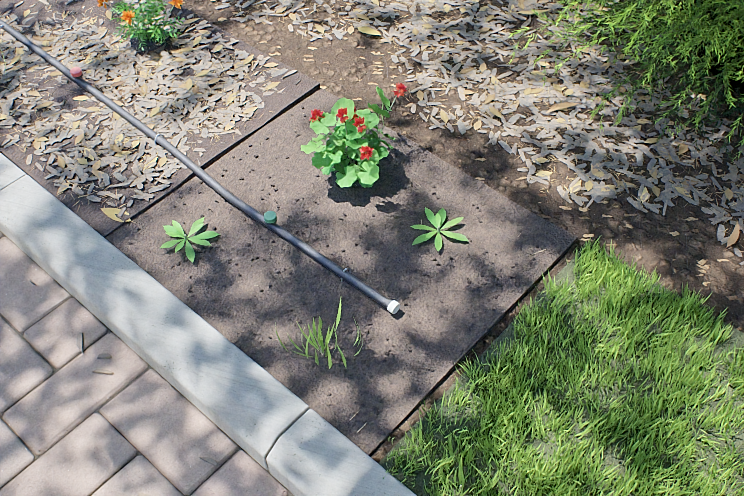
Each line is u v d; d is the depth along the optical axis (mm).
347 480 1218
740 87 1704
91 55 1895
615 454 1250
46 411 1379
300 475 1238
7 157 1690
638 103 1773
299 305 1449
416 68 1871
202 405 1344
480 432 1268
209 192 1623
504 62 1877
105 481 1300
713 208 1574
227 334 1413
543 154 1677
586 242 1487
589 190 1616
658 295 1418
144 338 1402
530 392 1301
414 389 1333
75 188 1624
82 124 1744
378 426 1292
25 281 1557
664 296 1415
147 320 1409
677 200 1594
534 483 1223
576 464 1219
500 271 1477
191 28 1956
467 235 1539
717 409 1282
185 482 1291
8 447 1337
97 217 1579
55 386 1409
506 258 1497
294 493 1271
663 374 1337
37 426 1361
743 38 1523
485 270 1480
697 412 1292
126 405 1381
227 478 1294
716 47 1374
